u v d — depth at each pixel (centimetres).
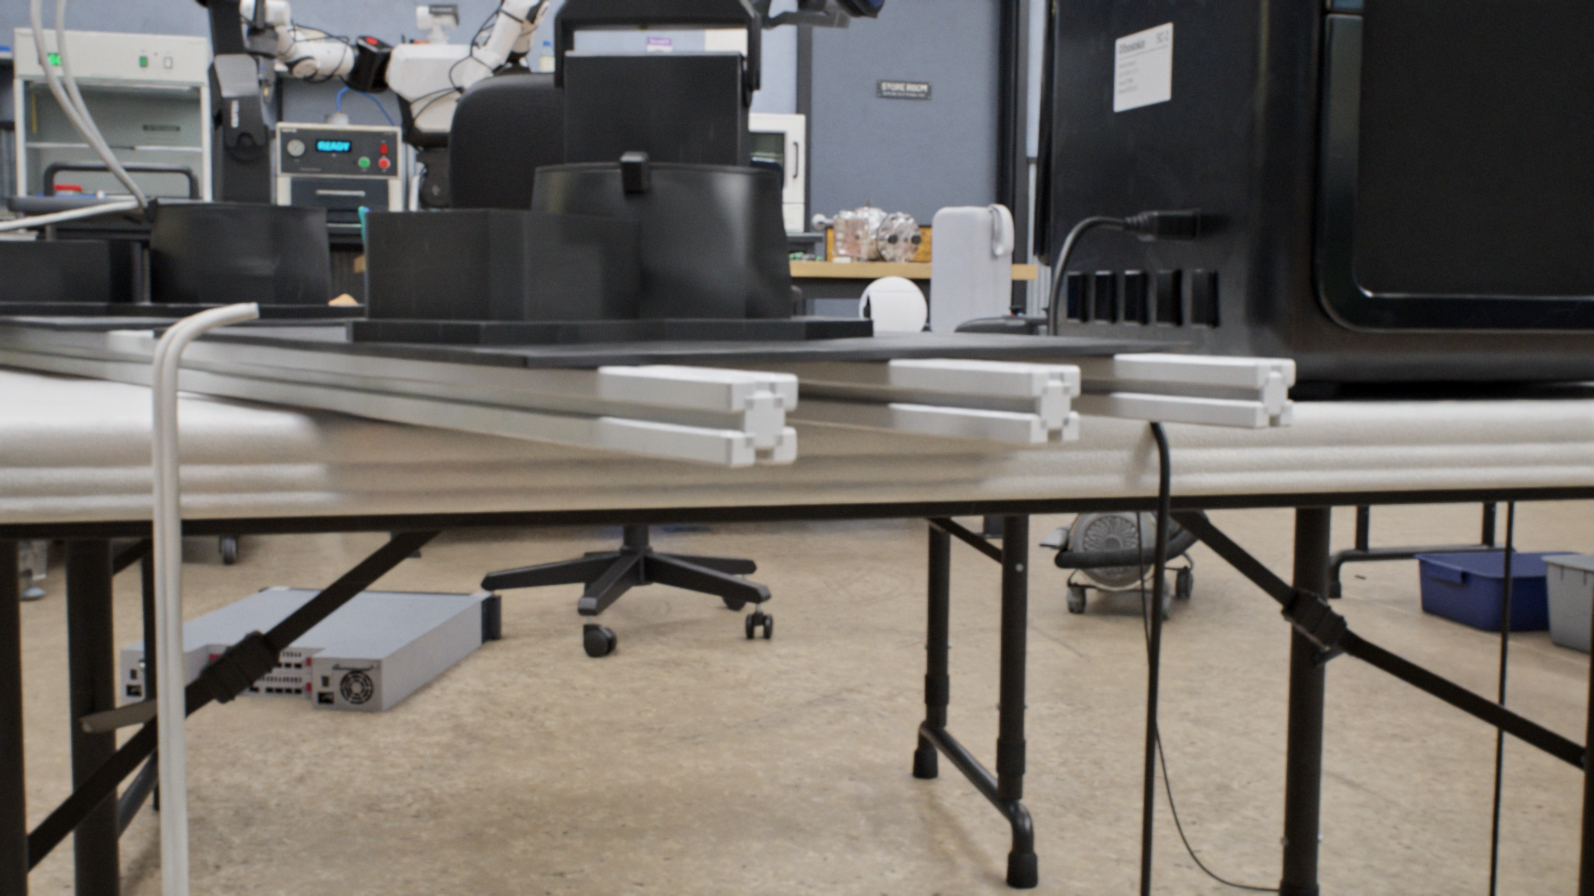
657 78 84.0
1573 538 486.6
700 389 57.2
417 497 79.1
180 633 73.0
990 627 347.8
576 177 81.0
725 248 81.0
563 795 229.2
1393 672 126.9
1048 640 335.3
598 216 73.4
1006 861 204.4
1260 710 280.3
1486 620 347.9
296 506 77.7
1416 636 343.1
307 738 256.8
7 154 629.0
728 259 81.1
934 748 239.3
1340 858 206.7
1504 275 95.4
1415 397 101.7
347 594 109.8
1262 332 93.8
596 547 450.5
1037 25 739.7
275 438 77.3
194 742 253.9
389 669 275.8
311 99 658.7
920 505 90.1
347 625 299.1
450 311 69.1
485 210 68.0
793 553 443.7
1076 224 115.9
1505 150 94.7
